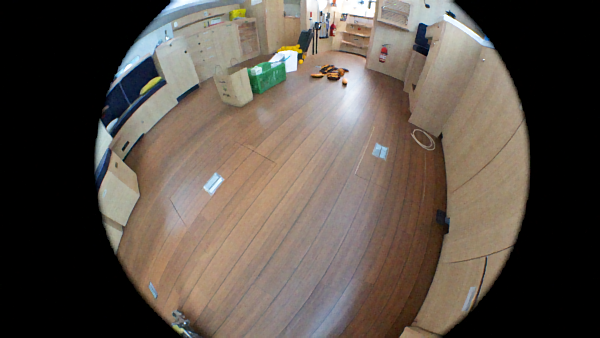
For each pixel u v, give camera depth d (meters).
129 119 0.607
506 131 0.157
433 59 0.494
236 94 0.886
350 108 0.983
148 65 0.641
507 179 0.143
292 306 0.331
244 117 0.914
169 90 1.020
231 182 0.620
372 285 0.373
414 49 0.954
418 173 0.664
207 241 0.446
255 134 0.808
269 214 0.543
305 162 0.694
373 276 0.395
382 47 1.346
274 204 0.569
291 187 0.616
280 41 2.264
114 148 0.465
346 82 1.205
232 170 0.659
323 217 0.542
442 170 0.677
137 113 0.694
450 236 0.359
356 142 0.780
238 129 0.839
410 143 0.798
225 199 0.568
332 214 0.549
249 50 2.004
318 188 0.616
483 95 0.291
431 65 0.534
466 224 0.297
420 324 0.157
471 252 0.200
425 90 0.685
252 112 0.947
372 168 0.680
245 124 0.867
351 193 0.603
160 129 0.929
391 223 0.518
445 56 0.421
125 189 0.353
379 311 0.297
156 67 0.818
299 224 0.524
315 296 0.359
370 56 1.545
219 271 0.380
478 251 0.170
